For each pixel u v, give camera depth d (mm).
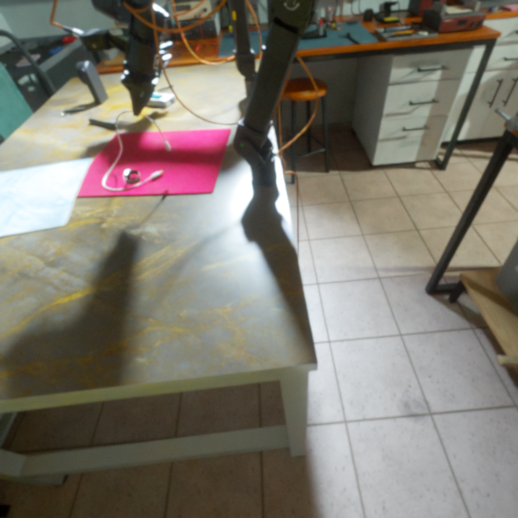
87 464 839
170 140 898
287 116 2399
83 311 510
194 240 609
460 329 1272
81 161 853
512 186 1878
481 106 1970
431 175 2010
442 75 1646
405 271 1491
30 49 1742
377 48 1479
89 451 860
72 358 454
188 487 969
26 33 1908
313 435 1044
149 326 482
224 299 508
